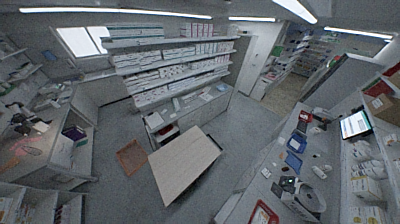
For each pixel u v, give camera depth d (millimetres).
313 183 907
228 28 1463
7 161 879
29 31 1627
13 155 929
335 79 1837
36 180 953
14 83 1348
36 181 958
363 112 1015
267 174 947
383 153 546
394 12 536
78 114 1789
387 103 748
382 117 767
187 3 1151
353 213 489
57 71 2156
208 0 944
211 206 1368
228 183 1588
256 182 910
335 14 925
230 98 2503
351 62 1602
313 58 4764
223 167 1769
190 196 1443
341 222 624
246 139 2227
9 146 993
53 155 1024
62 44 2011
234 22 2829
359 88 1244
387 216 393
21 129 946
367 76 1517
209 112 2074
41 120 1224
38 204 916
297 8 646
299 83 4673
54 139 1115
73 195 1203
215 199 1429
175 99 1694
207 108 1993
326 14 994
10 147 986
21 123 957
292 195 728
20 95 1396
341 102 1846
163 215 1274
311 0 632
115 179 1541
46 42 1834
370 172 561
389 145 565
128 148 1942
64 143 1186
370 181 542
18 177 796
